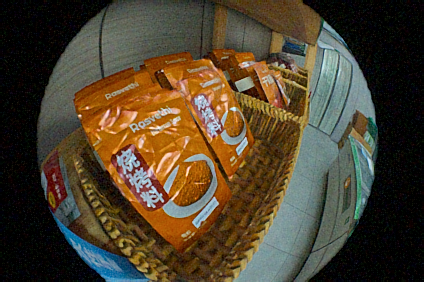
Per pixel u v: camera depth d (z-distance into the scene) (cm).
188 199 14.5
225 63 32.7
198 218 14.6
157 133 13.3
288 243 114.9
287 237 120.9
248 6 36.5
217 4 41.0
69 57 15.9
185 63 21.2
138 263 7.3
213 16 47.1
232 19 56.9
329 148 240.0
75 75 21.4
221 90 22.9
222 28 50.5
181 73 20.3
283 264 95.5
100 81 16.3
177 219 13.2
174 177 13.7
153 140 13.0
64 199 11.3
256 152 27.3
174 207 13.2
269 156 26.6
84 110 12.2
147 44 34.9
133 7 21.8
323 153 227.0
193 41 48.2
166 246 14.1
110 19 19.3
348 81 247.1
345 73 240.6
